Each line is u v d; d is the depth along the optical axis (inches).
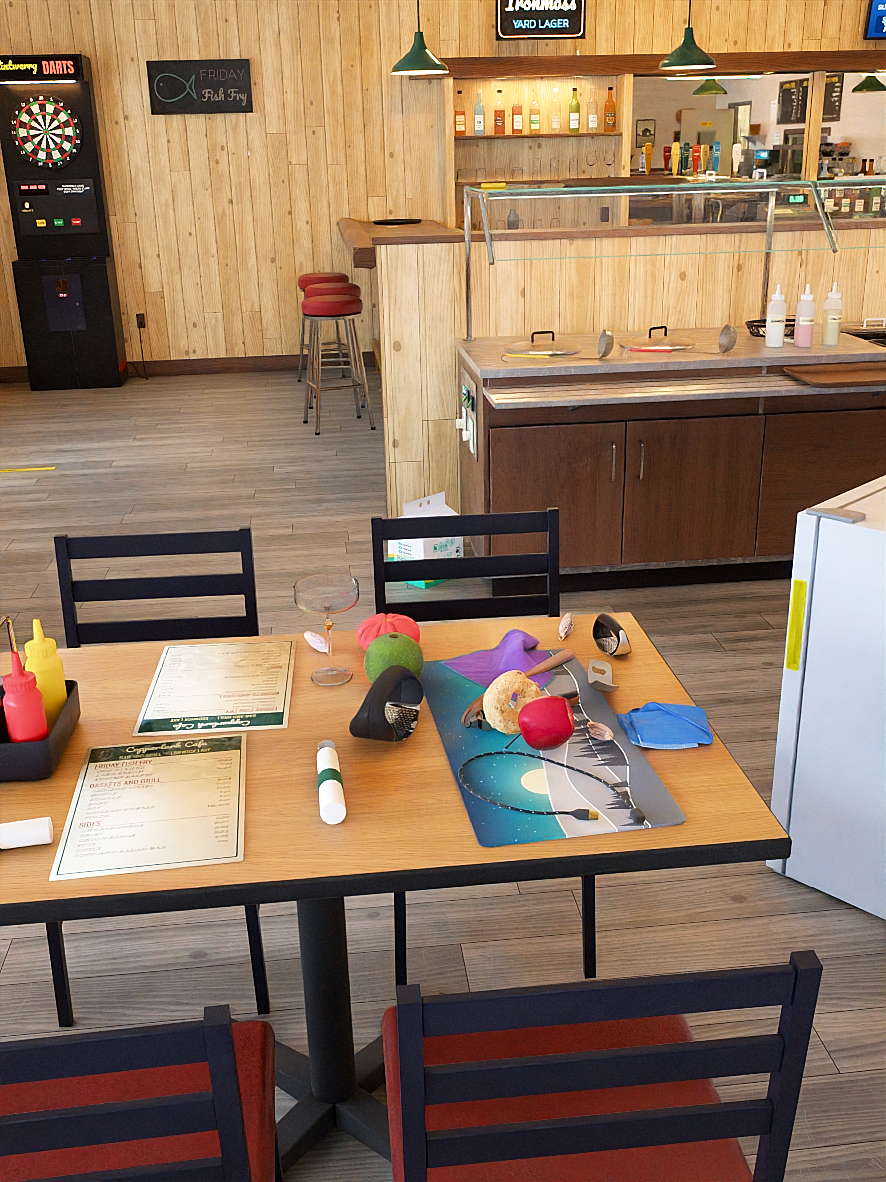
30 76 298.05
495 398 146.10
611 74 319.54
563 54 323.23
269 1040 59.72
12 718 61.85
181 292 334.84
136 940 96.18
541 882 102.40
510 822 57.60
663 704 67.41
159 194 324.74
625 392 147.67
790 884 101.24
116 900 53.05
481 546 164.61
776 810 100.37
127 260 330.08
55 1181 42.28
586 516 160.87
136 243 328.71
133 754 65.18
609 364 153.90
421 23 316.47
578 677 73.11
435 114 324.36
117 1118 41.01
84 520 207.95
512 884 102.22
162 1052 39.85
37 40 307.78
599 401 145.12
